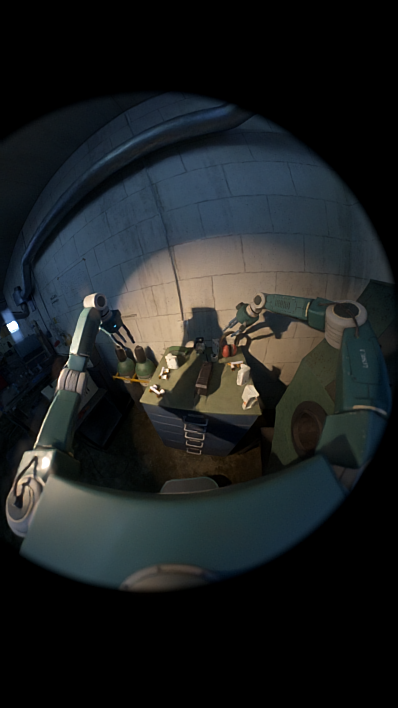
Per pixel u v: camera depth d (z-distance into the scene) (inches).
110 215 27.02
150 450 42.21
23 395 40.95
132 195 22.11
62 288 49.96
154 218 24.63
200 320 35.20
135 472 34.46
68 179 20.81
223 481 24.40
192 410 20.72
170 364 32.46
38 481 3.37
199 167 13.23
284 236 14.90
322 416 5.51
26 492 2.32
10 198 17.25
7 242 40.64
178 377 29.51
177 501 2.12
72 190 18.55
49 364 65.88
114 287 40.14
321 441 2.31
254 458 26.68
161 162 14.55
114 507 2.04
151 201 22.07
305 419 8.73
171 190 19.01
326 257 10.91
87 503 2.08
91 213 27.82
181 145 10.11
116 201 24.05
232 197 15.39
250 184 11.63
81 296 47.85
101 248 33.96
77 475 5.66
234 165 10.04
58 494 2.19
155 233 26.88
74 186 17.60
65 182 21.63
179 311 36.34
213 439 24.92
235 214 17.54
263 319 27.17
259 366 33.95
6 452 36.16
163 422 27.87
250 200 14.06
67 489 2.45
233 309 29.73
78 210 27.97
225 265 25.12
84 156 14.75
